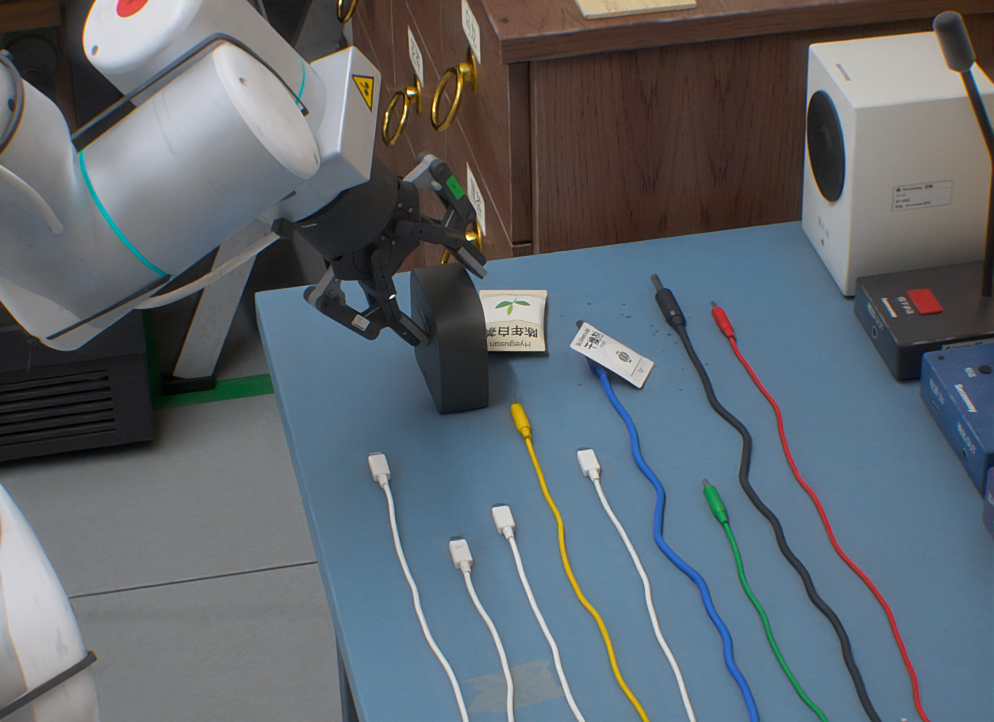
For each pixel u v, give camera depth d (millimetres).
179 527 3053
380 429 1812
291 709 2770
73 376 3083
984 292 1873
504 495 1742
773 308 1935
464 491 1747
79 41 2820
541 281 1975
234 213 1535
